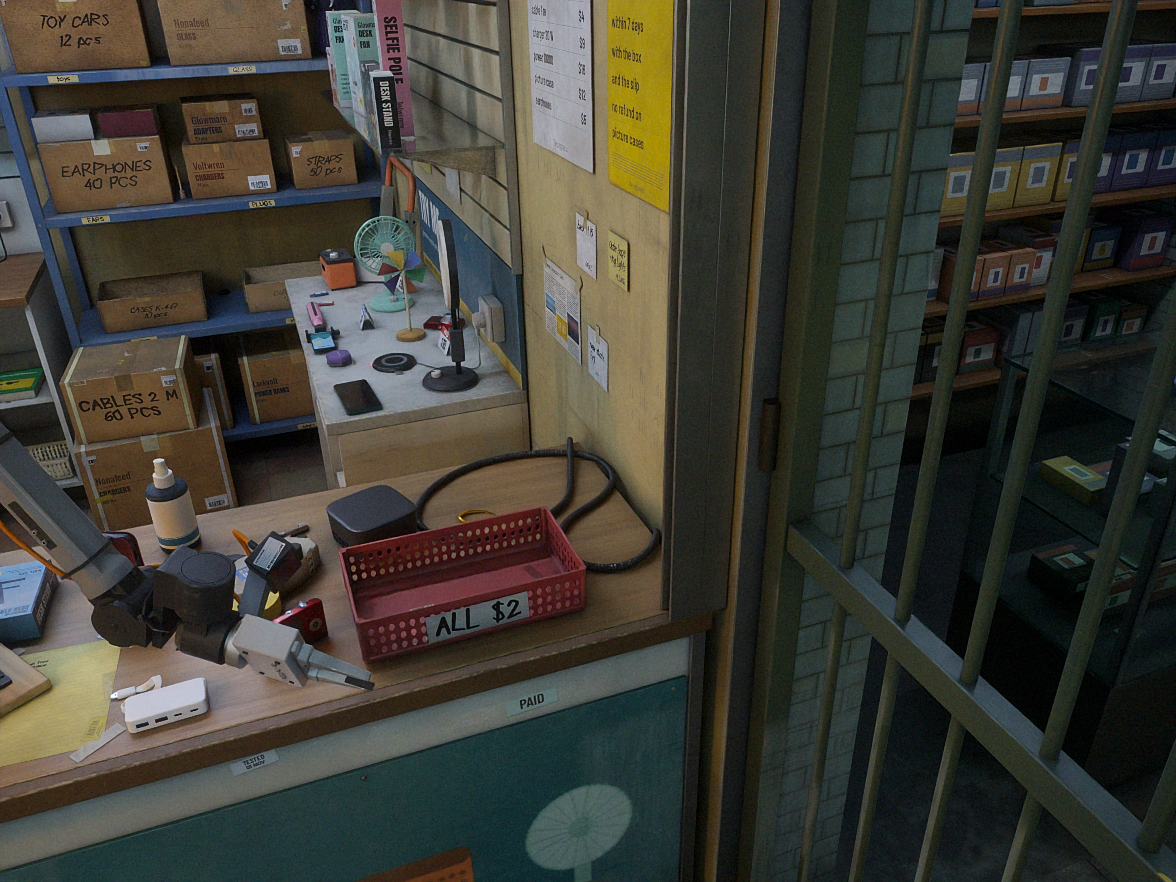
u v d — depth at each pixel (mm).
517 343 1995
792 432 1071
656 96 1166
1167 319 615
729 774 1383
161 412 2991
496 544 1399
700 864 1548
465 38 1924
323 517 1474
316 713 1092
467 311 2420
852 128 922
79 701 1115
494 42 1733
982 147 738
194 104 3062
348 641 1206
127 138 3005
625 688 1284
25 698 1112
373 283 2716
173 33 2915
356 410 1935
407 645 1172
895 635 960
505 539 1361
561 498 1514
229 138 3147
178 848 1118
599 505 1493
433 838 1268
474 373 2082
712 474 1143
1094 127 640
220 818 1121
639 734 1327
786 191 982
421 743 1193
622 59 1243
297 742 1096
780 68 919
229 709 1100
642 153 1237
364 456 1966
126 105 3146
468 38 1902
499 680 1167
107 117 2994
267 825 1152
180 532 1374
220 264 3607
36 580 1268
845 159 934
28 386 3109
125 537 1177
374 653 1180
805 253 978
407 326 2397
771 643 1219
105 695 1124
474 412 2015
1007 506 786
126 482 3022
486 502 1507
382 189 3197
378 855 1244
